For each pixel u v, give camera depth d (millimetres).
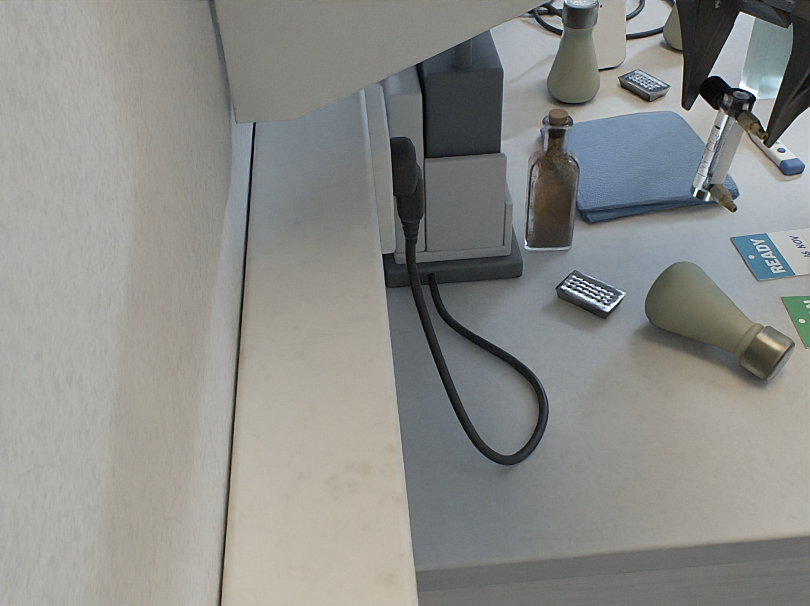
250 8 377
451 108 710
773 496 626
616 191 872
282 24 383
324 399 346
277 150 476
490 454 637
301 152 474
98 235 191
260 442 331
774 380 705
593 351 735
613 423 678
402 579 288
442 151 734
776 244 825
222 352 336
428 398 703
